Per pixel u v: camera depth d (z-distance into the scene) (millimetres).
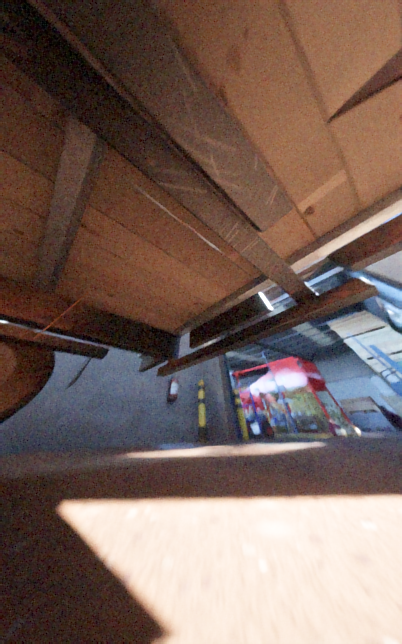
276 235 562
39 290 645
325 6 260
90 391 1936
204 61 296
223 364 3223
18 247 573
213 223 309
